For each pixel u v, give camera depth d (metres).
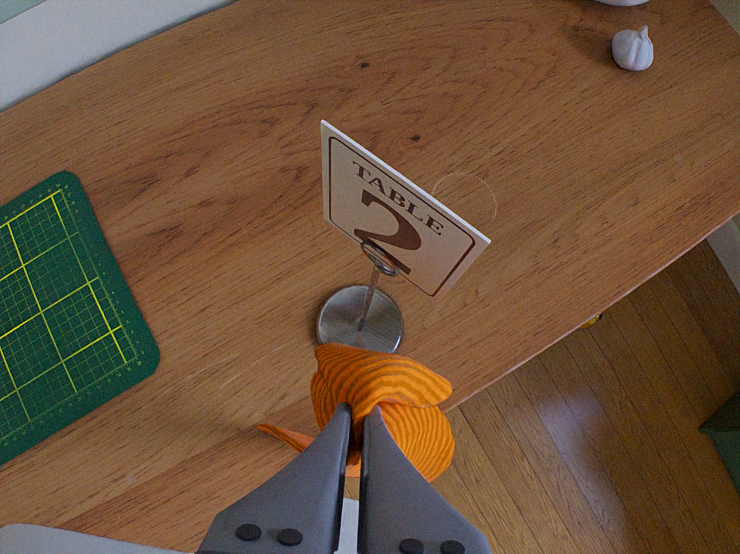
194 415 0.389
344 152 0.174
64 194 0.428
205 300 0.414
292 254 0.430
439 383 0.193
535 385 1.257
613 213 0.461
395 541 0.082
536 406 1.242
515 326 0.425
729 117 0.510
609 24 0.532
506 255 0.442
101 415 0.383
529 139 0.477
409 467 0.115
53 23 0.425
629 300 1.336
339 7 0.507
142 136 0.452
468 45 0.504
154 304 0.410
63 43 0.453
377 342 0.405
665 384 1.277
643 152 0.484
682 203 0.471
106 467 0.372
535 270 0.440
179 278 0.418
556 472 1.200
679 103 0.507
